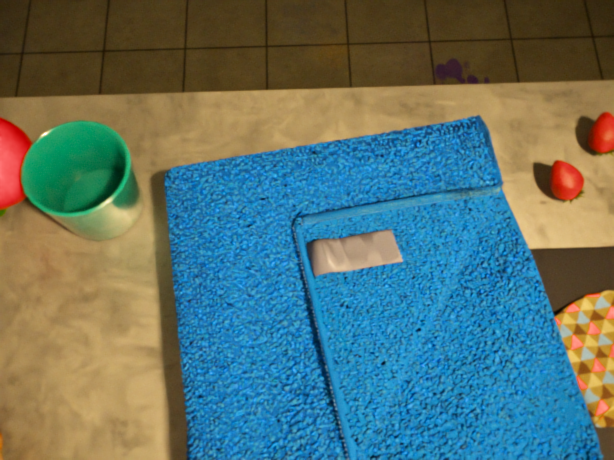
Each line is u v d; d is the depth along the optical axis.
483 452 0.326
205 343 0.362
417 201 0.370
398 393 0.347
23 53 1.592
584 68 1.557
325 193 0.392
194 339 0.363
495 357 0.342
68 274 0.438
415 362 0.353
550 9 1.621
